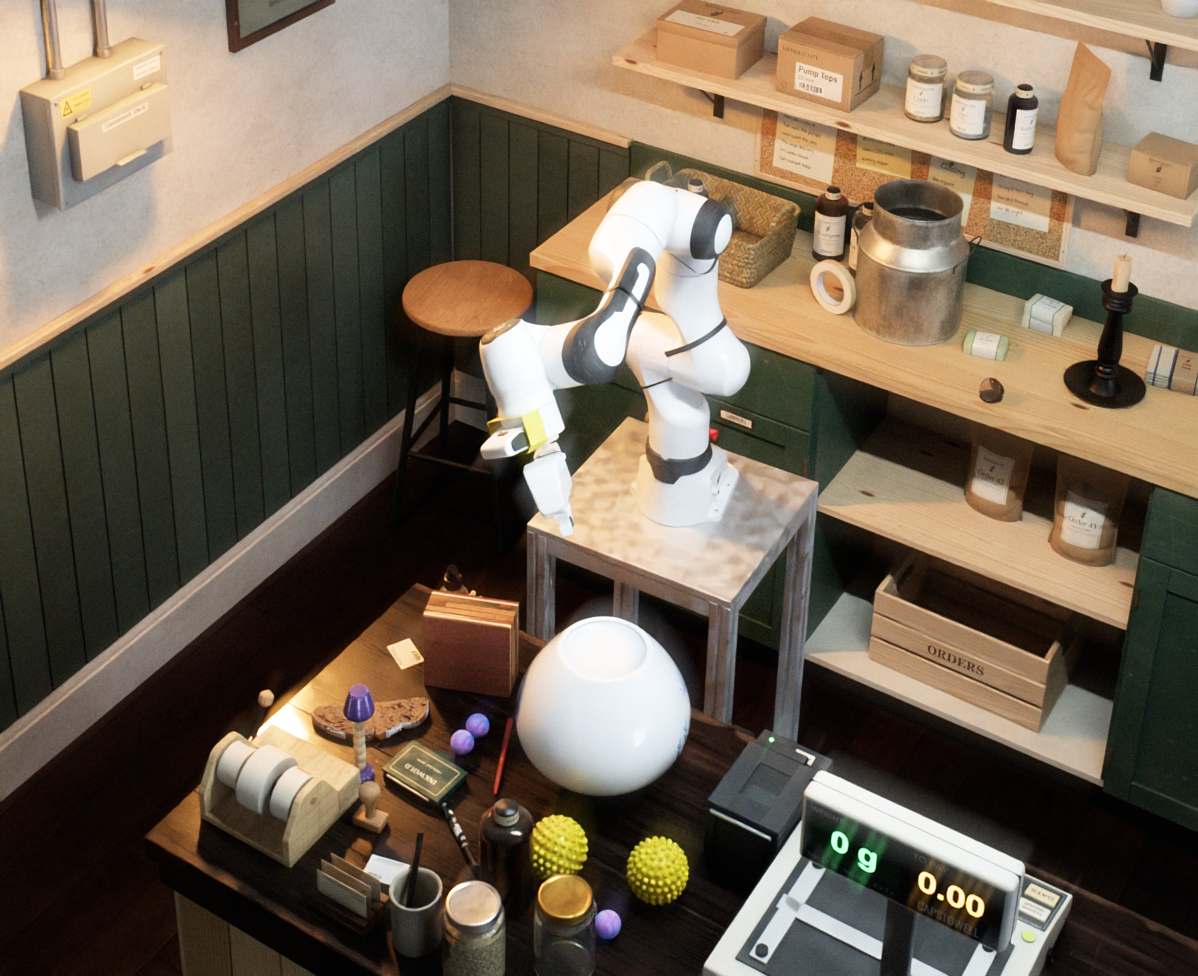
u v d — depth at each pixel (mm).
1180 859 3853
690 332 3295
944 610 4347
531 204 4757
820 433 3996
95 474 3938
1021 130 3766
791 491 3563
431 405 5042
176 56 3864
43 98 3479
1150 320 3931
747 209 4273
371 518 4777
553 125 4604
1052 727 4033
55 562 3896
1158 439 3629
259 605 4474
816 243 4192
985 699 4056
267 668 4284
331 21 4289
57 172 3529
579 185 4650
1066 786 4022
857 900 2505
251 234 4203
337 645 4358
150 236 3927
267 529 4524
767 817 2595
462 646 2936
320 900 2578
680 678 2767
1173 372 3779
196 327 4113
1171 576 3616
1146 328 3943
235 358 4260
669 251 3162
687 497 3448
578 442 4355
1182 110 3751
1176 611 3646
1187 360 3819
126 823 3870
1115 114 3831
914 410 4321
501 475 4950
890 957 2229
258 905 2596
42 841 3823
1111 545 3882
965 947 2441
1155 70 3746
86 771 3994
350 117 4441
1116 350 3723
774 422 4011
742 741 2892
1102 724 4045
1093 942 2573
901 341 3902
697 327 3295
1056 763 3950
